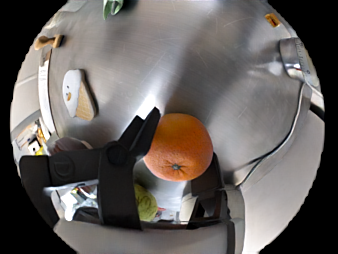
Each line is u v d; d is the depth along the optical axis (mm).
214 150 110
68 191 229
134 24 57
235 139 99
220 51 62
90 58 76
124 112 103
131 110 101
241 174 128
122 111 103
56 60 72
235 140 99
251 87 70
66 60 75
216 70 71
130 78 85
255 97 73
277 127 79
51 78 91
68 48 64
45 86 99
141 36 64
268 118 78
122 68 81
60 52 65
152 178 156
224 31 50
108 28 58
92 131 128
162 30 60
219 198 51
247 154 106
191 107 90
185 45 65
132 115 103
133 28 60
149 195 148
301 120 54
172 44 66
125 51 72
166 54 71
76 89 86
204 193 64
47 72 81
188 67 74
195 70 75
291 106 58
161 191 180
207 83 78
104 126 118
